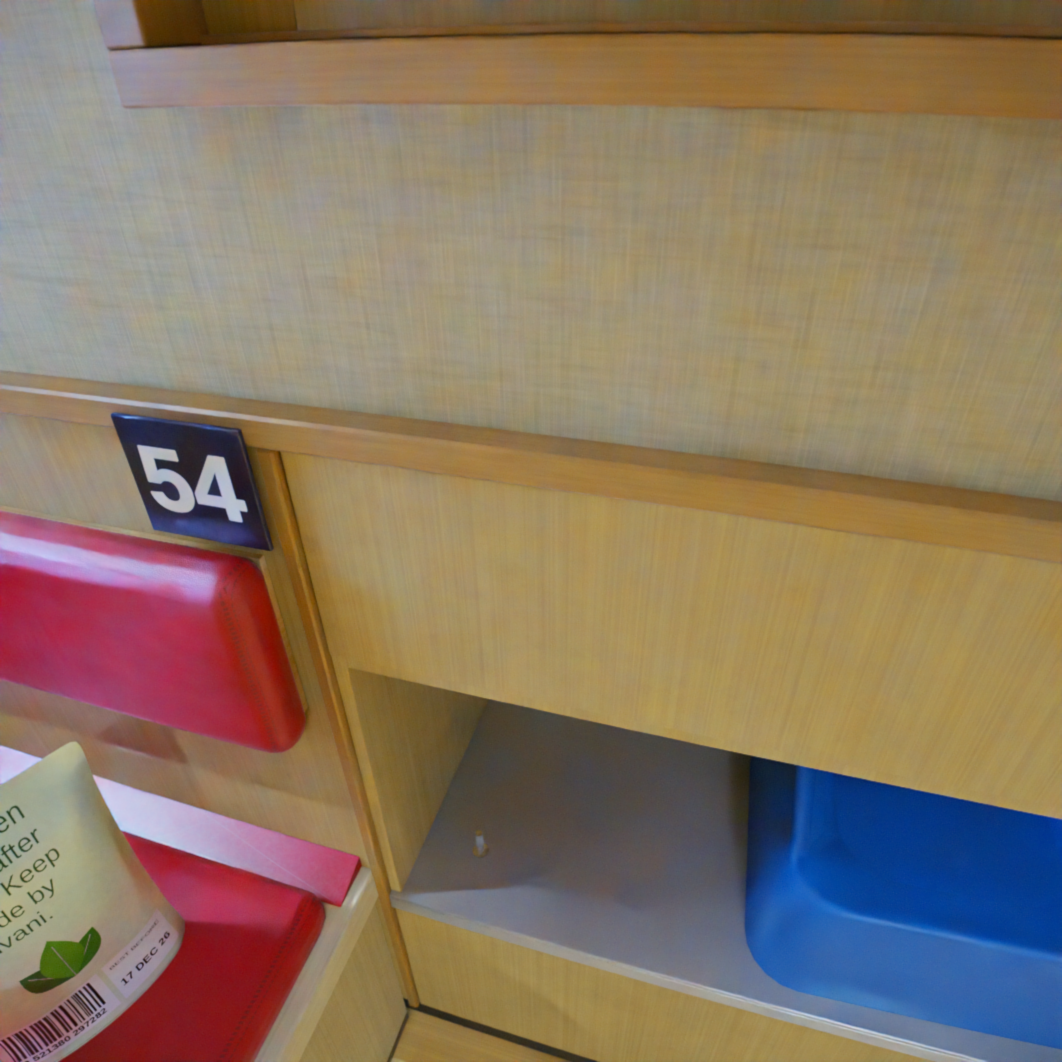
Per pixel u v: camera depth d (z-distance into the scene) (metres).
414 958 0.821
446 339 0.385
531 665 0.483
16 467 0.524
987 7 0.257
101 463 0.494
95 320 0.447
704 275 0.329
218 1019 0.560
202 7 0.338
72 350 0.467
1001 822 0.679
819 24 0.271
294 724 0.549
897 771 0.443
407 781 0.707
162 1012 0.563
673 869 0.754
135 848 0.683
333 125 0.338
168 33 0.322
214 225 0.386
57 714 0.734
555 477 0.386
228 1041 0.549
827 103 0.255
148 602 0.479
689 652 0.437
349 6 0.318
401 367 0.403
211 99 0.317
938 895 0.622
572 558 0.422
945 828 0.676
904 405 0.336
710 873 0.750
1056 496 0.339
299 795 0.678
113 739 0.728
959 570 0.356
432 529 0.440
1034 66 0.231
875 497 0.343
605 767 0.861
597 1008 0.759
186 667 0.511
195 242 0.395
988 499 0.340
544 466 0.384
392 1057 0.894
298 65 0.299
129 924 0.541
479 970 0.788
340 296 0.389
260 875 0.712
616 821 0.802
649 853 0.770
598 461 0.375
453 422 0.414
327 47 0.291
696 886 0.739
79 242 0.417
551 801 0.824
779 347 0.338
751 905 0.699
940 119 0.271
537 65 0.274
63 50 0.353
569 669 0.475
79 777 0.483
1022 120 0.263
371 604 0.495
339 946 0.663
